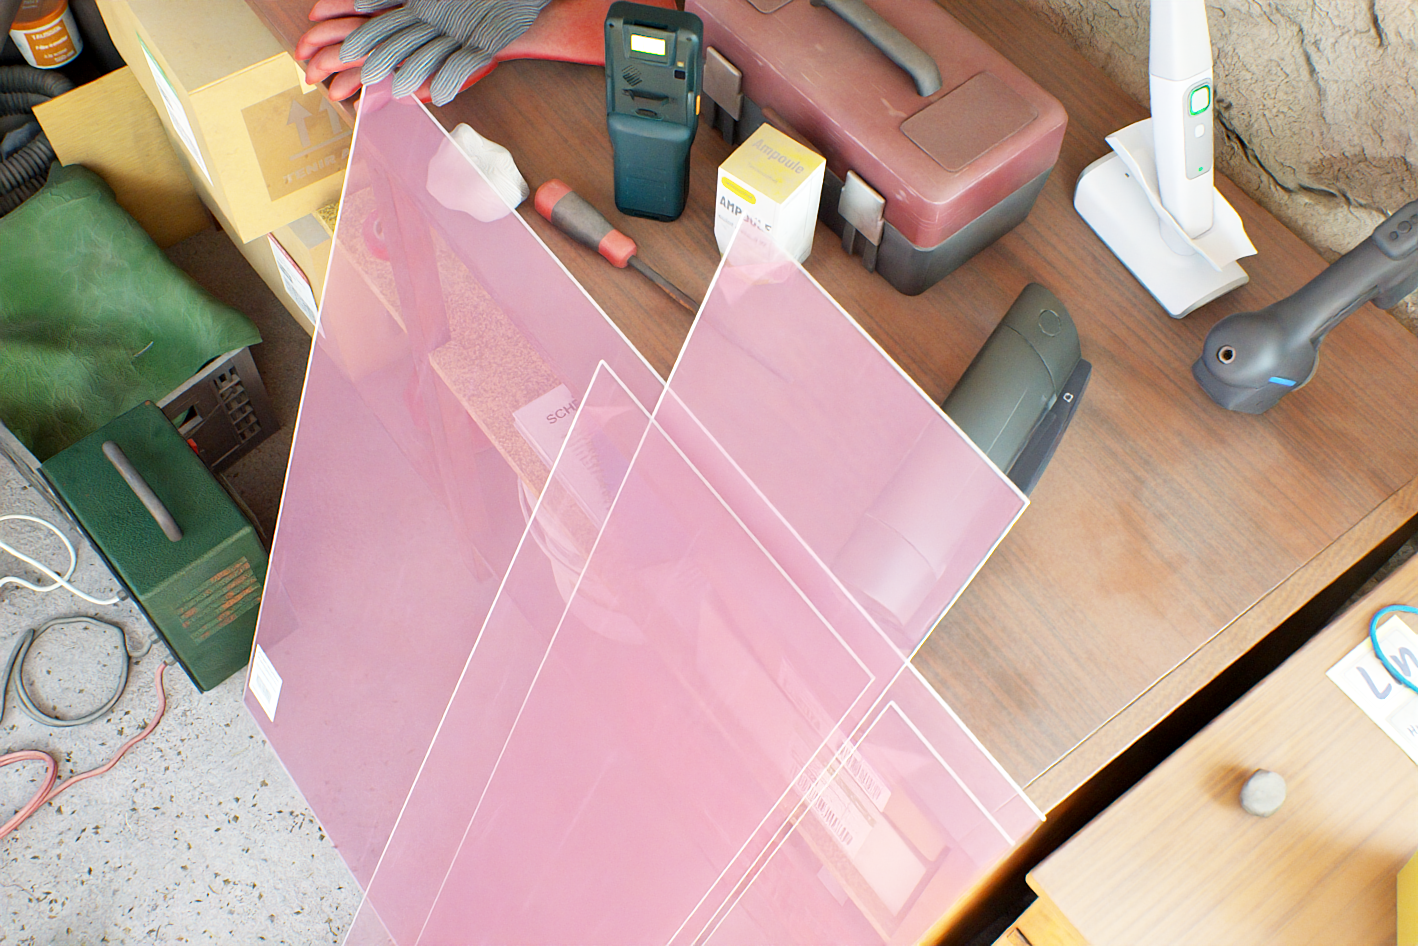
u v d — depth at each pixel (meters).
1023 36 1.332
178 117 1.505
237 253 2.245
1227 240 1.154
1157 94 1.104
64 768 1.832
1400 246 1.015
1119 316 1.176
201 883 1.767
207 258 2.238
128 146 2.106
